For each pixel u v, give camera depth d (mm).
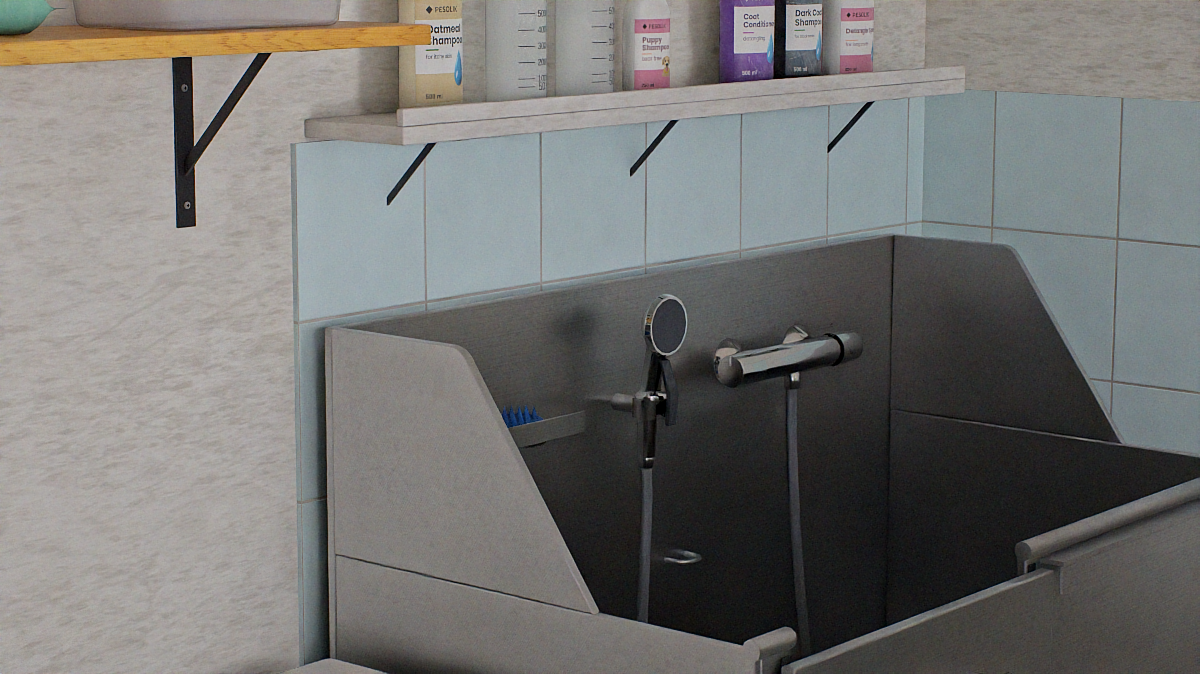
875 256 3495
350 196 2773
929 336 3506
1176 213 3411
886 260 3518
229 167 2642
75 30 2346
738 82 3068
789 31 3229
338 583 2741
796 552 3321
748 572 3341
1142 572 2979
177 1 2564
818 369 3417
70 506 2527
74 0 2464
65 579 2532
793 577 3424
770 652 2391
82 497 2537
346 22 2546
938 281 3486
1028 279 3394
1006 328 3425
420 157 2775
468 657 2627
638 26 2999
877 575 3586
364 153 2782
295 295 2729
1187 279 3413
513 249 2990
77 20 2469
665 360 3029
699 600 3263
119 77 2517
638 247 3172
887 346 3543
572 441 3031
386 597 2695
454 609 2631
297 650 2794
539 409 2977
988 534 3484
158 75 2555
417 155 2847
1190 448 3441
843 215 3516
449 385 2596
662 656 2455
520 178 2986
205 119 2609
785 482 3385
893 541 3588
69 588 2537
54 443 2503
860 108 3521
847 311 3456
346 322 2789
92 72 2490
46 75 2448
